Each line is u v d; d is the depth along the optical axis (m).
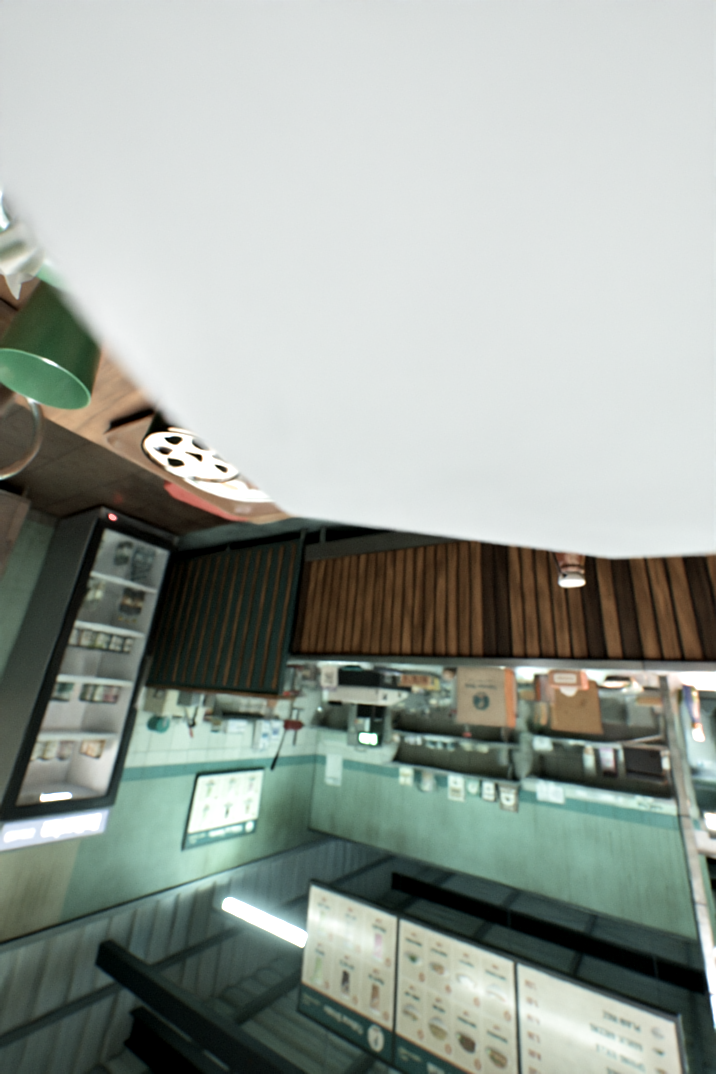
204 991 3.646
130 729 2.779
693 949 5.278
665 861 3.240
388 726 4.783
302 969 2.248
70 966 2.915
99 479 2.538
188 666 3.060
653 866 3.265
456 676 2.211
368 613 2.409
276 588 2.847
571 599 1.871
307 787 4.950
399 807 4.414
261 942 4.217
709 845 1.875
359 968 2.106
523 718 4.091
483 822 3.966
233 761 4.157
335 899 2.282
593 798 3.472
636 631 1.702
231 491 0.682
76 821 2.463
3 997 2.617
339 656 2.390
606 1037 1.588
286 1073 2.102
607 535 0.054
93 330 0.387
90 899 3.011
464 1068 1.769
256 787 4.317
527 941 5.091
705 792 9.400
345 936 2.191
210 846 3.832
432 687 2.664
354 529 2.947
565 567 0.497
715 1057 3.524
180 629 3.259
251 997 3.798
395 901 5.833
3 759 2.378
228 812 4.008
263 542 3.353
